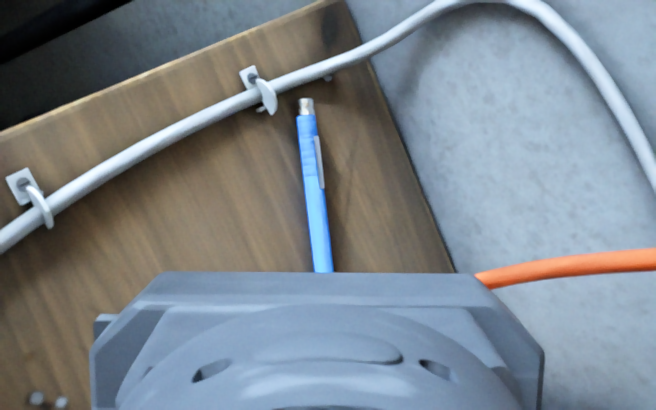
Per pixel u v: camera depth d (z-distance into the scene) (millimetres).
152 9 591
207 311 183
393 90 445
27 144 315
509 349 192
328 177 416
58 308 318
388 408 92
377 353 107
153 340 164
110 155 337
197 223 362
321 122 415
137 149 338
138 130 347
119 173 334
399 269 445
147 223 346
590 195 381
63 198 314
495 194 427
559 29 340
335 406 91
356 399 93
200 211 364
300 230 401
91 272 328
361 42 445
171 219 354
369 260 430
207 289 193
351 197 425
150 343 163
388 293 192
